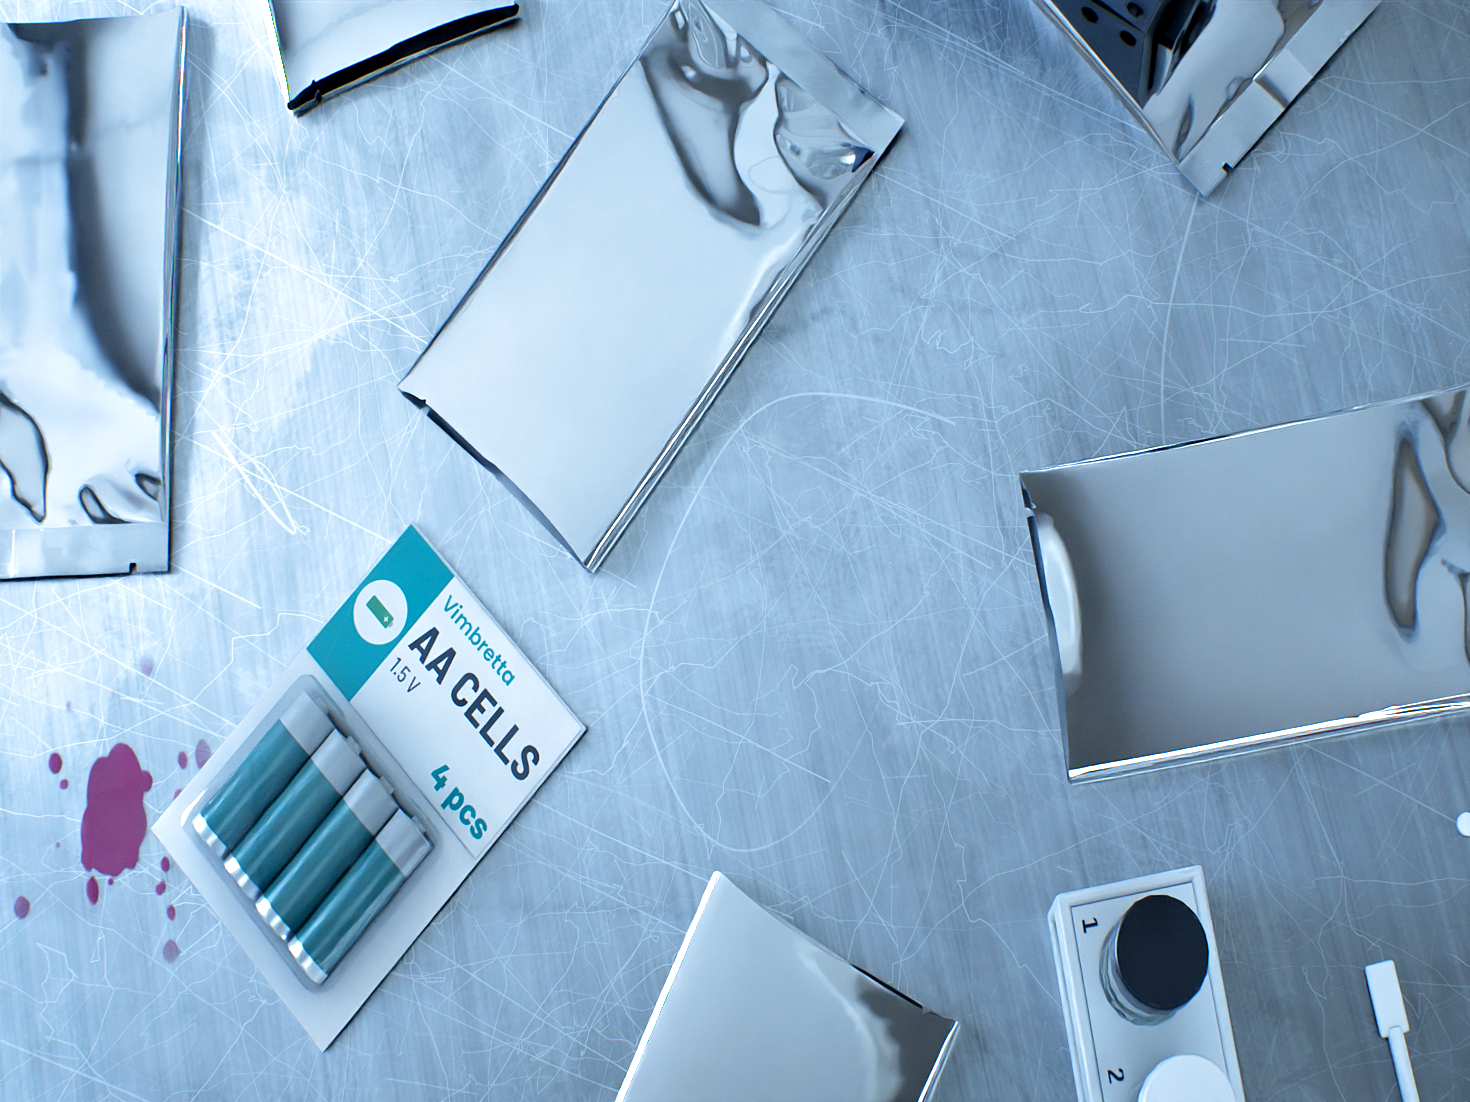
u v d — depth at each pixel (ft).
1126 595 2.151
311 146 2.341
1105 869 2.115
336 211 2.321
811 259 2.280
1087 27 2.303
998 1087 2.072
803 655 2.181
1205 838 2.117
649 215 2.277
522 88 2.344
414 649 2.195
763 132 2.300
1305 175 2.274
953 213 2.284
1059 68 2.317
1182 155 2.275
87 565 2.233
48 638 2.226
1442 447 2.179
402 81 2.353
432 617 2.201
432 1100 2.096
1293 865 2.107
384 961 2.124
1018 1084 2.072
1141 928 1.891
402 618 2.203
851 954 2.108
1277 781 2.126
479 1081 2.098
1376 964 2.071
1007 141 2.300
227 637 2.216
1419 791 2.117
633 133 2.301
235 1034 2.121
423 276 2.298
